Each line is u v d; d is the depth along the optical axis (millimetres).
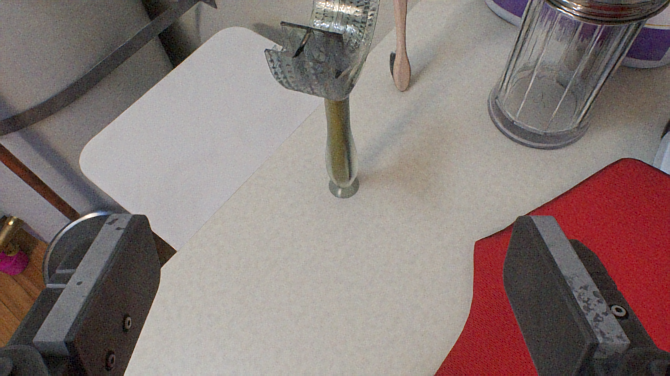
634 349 78
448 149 368
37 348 82
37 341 81
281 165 371
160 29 977
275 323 312
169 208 682
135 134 750
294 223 346
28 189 1025
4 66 787
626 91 384
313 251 335
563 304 90
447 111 386
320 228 343
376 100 395
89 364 86
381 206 348
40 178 1003
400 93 397
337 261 330
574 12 263
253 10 926
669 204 275
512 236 115
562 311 90
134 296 106
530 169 355
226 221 350
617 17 258
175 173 710
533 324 103
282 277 327
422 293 316
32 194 1042
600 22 259
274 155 376
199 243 343
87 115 951
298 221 347
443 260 326
